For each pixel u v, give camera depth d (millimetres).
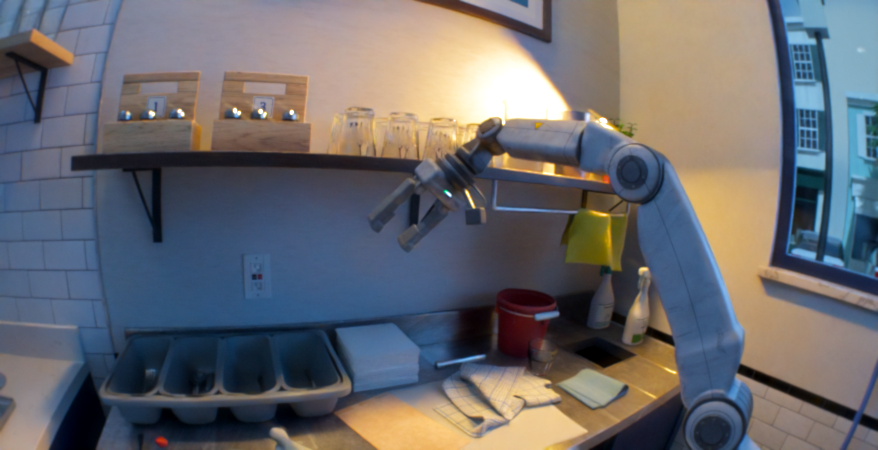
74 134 575
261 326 883
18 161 487
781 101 770
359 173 950
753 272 888
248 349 830
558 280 1354
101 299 678
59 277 604
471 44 1019
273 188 857
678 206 332
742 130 895
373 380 842
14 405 350
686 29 1016
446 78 1006
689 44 1020
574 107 1245
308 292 945
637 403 790
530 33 1078
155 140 551
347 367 851
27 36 302
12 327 502
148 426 526
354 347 851
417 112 989
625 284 1380
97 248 655
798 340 713
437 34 966
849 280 589
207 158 548
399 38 921
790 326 747
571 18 1175
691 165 1096
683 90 1085
